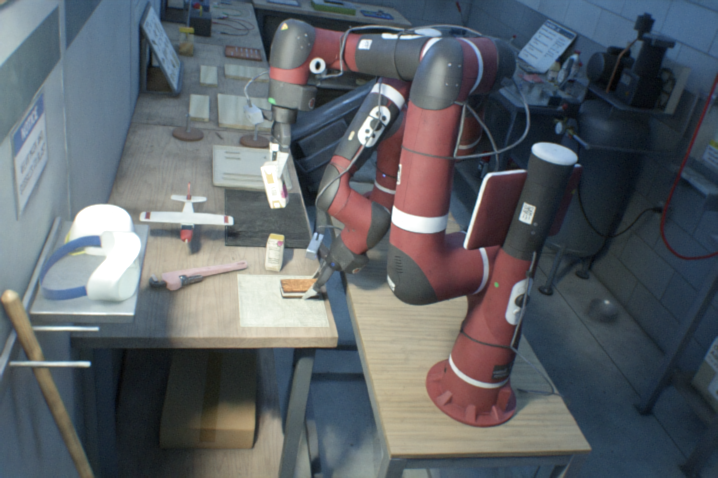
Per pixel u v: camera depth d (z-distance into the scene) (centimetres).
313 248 159.3
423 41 127.2
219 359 215.6
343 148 150.8
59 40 115.8
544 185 114.3
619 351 323.2
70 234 116.8
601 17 393.2
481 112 164.4
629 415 281.9
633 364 315.6
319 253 161.8
